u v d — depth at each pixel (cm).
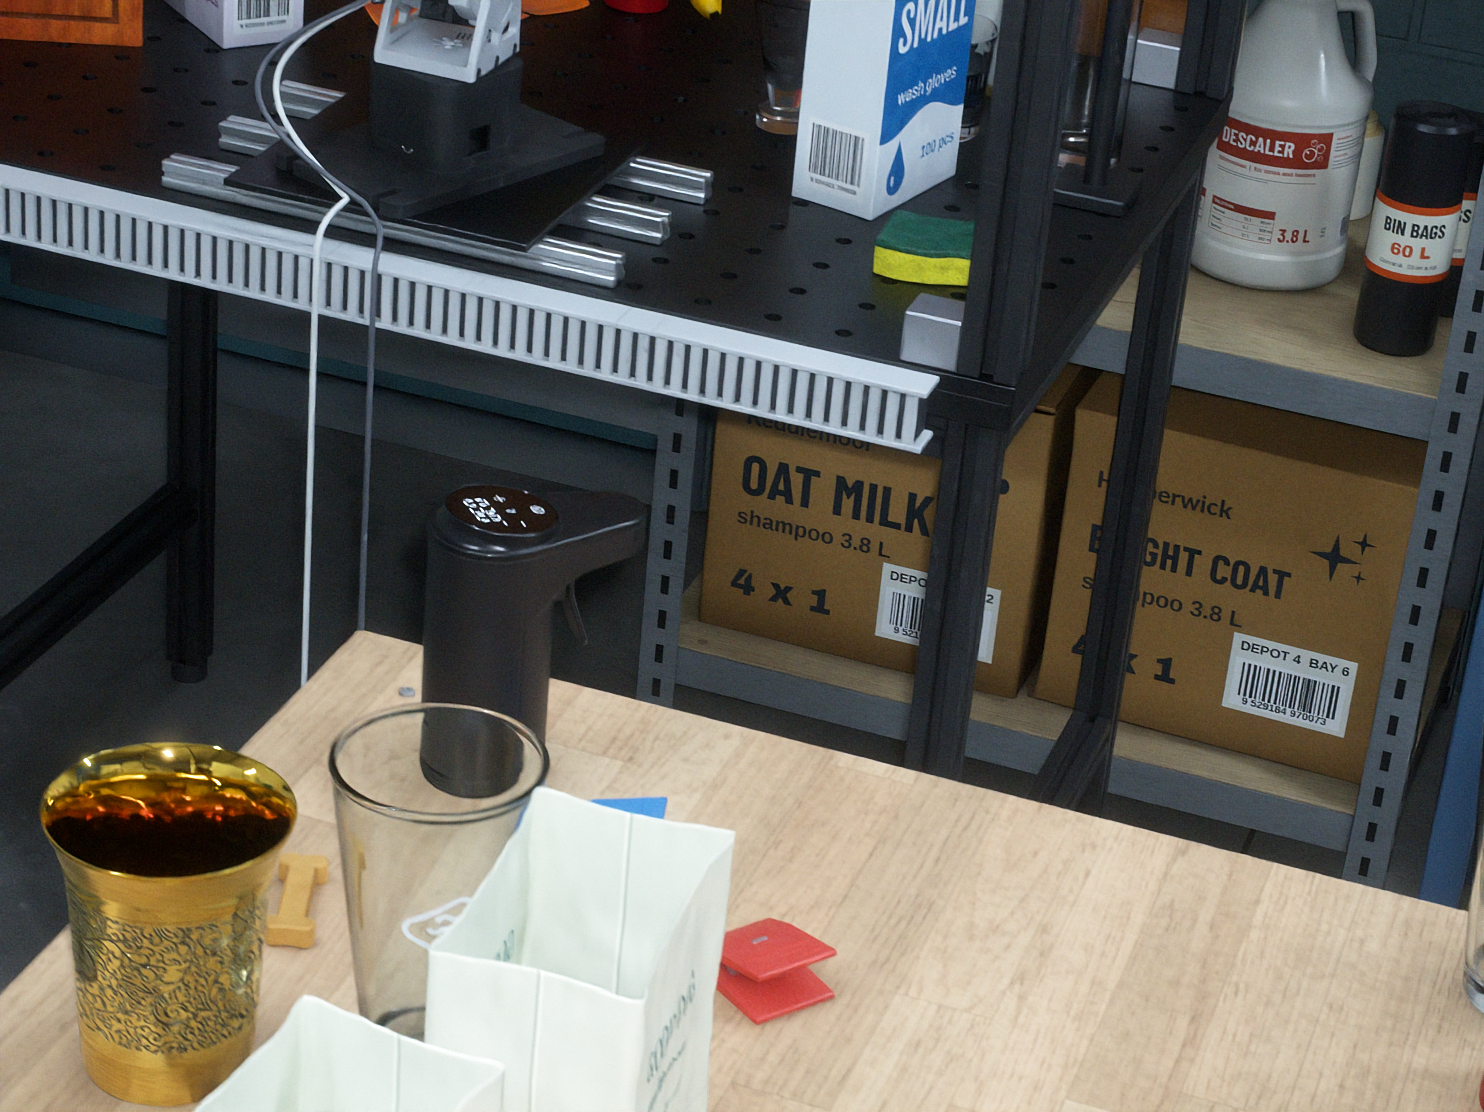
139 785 139.6
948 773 237.3
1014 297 219.3
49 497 367.0
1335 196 307.7
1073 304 235.1
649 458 386.6
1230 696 318.4
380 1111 120.5
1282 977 153.2
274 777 138.5
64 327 404.1
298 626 346.9
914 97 244.7
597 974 136.4
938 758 237.1
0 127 247.0
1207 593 315.0
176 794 140.1
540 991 123.2
